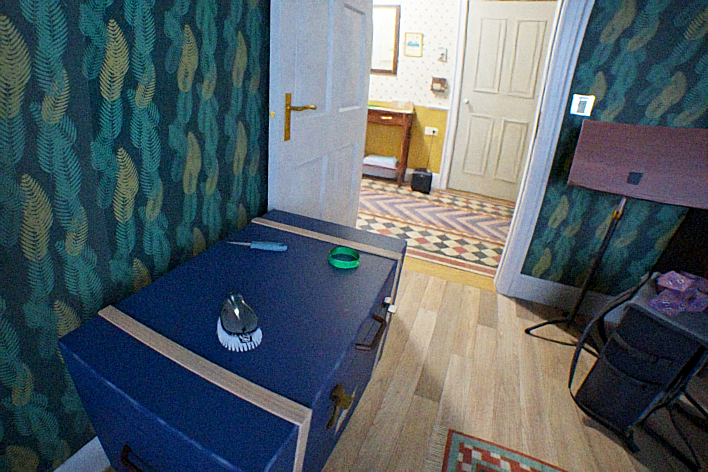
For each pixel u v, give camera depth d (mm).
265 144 1461
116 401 572
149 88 903
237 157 1316
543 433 1068
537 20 2737
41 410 787
